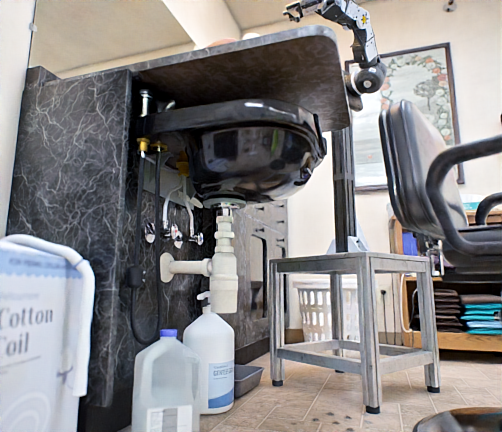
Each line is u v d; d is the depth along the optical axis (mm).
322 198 2582
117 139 945
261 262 2157
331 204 2555
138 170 1090
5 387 594
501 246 719
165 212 1118
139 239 973
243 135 945
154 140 1028
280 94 1111
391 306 2330
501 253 720
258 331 1865
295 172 1024
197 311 1388
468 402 1217
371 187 2460
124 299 998
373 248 2421
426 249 989
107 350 850
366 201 2486
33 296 666
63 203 965
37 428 674
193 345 1131
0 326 584
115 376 947
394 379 1523
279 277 1490
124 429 978
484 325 1830
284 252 2515
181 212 1317
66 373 772
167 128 971
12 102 1057
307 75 1012
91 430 877
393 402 1215
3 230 1010
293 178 1047
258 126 934
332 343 1622
